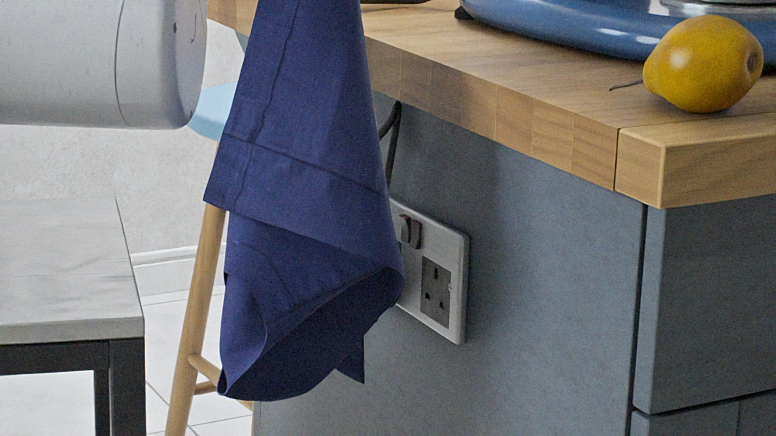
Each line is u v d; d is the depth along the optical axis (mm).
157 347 3004
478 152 1119
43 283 1160
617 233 980
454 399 1192
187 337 2288
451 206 1163
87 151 3148
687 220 947
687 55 946
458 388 1184
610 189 947
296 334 1152
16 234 1273
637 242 963
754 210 971
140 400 1116
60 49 1061
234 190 1045
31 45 1061
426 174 1191
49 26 1056
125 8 1053
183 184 3269
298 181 1040
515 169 1078
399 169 1229
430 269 1184
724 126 946
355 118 1042
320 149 1038
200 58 1171
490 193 1111
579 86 1048
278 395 1154
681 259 953
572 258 1028
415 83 1149
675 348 970
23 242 1253
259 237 1051
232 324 1075
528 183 1065
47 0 1055
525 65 1113
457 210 1155
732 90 947
